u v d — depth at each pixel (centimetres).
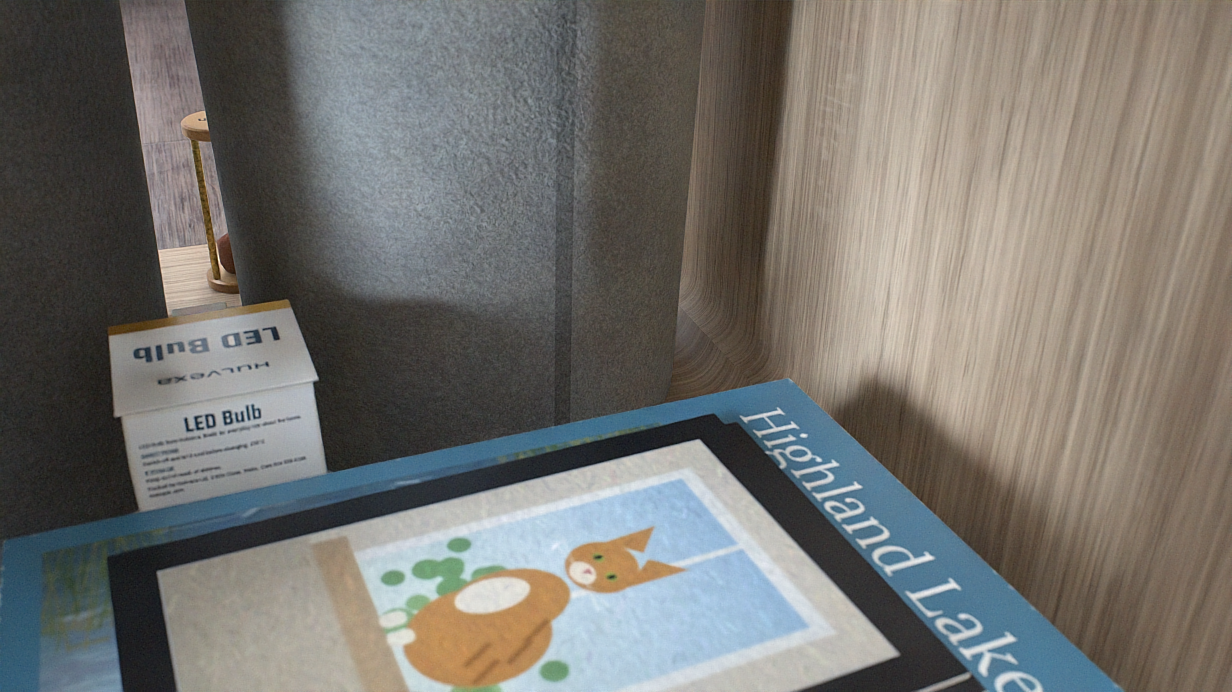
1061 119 35.9
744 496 36.8
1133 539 35.8
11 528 44.3
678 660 30.4
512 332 47.7
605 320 49.9
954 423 43.8
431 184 43.7
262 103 43.9
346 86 42.0
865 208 47.3
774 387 43.5
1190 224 31.9
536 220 45.6
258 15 42.0
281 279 48.1
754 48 54.1
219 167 48.9
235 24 42.9
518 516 35.7
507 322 47.4
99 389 45.8
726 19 56.4
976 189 40.4
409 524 35.2
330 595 32.4
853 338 49.8
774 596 32.7
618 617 31.8
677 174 50.8
